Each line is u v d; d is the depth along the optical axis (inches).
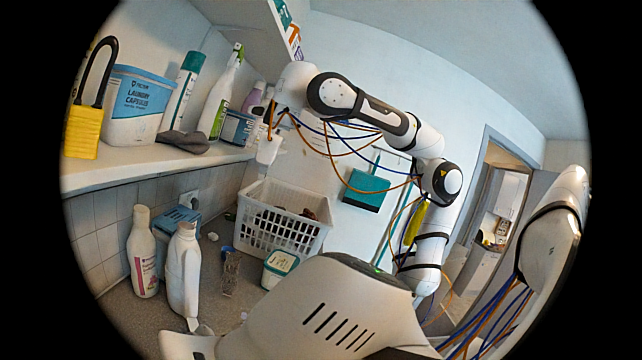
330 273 5.05
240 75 36.54
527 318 2.32
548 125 48.67
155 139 13.86
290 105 22.03
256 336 4.45
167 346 3.44
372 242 61.40
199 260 16.90
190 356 3.69
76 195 8.16
